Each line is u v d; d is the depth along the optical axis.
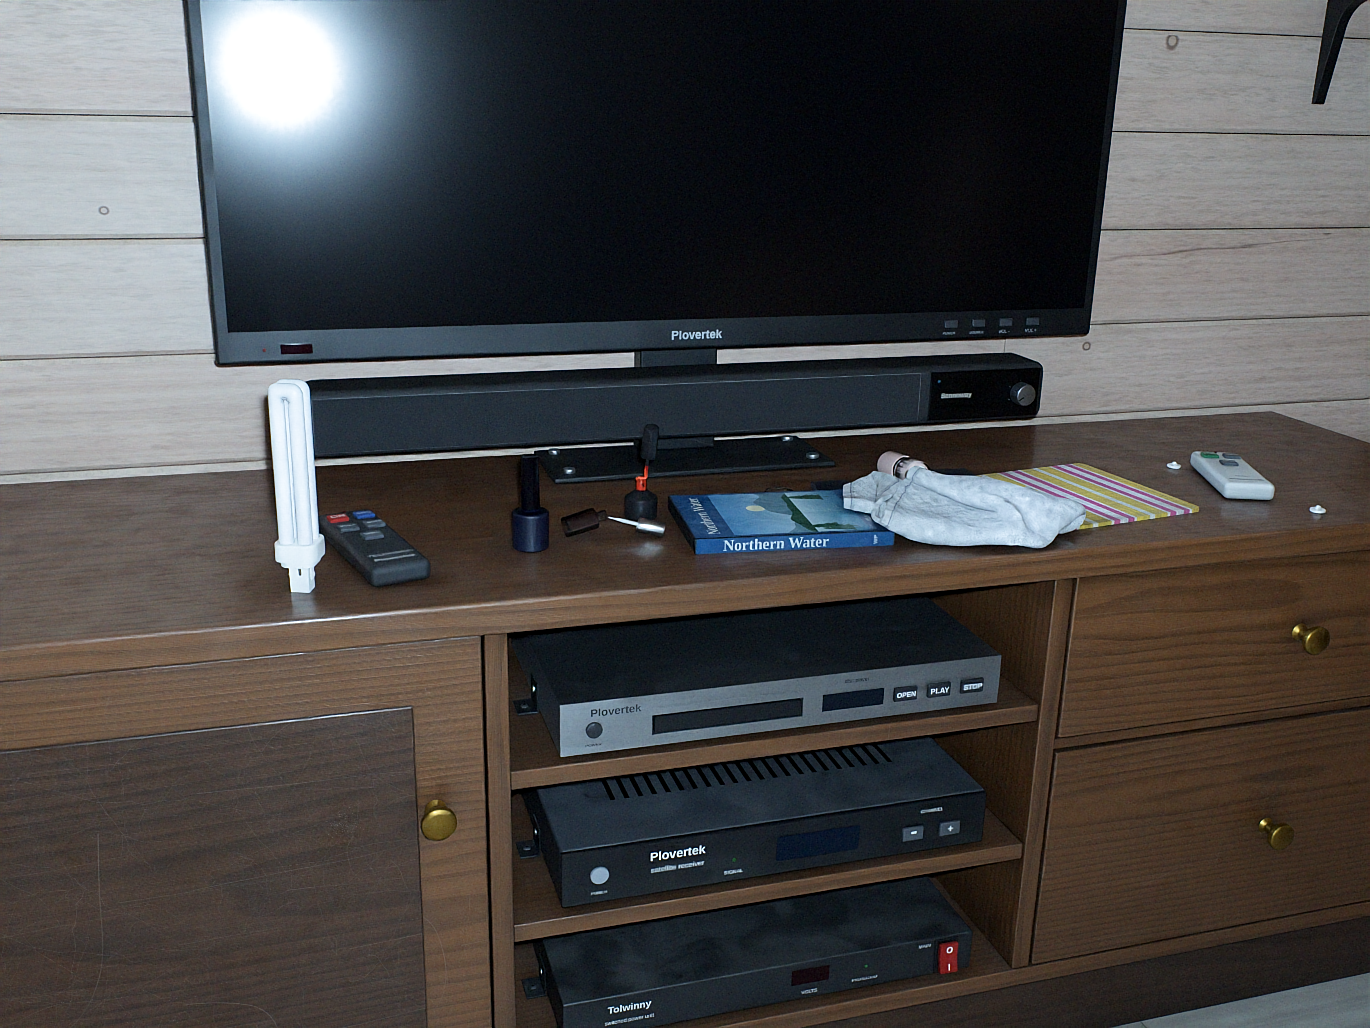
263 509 1.272
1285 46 1.648
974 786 1.304
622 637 1.272
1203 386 1.765
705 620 1.317
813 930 1.339
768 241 1.385
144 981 1.075
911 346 1.617
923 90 1.387
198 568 1.113
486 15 1.237
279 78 1.200
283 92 1.205
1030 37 1.405
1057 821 1.321
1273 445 1.600
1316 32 1.657
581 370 1.389
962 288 1.469
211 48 1.176
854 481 1.316
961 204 1.438
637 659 1.223
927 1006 1.396
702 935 1.327
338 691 1.054
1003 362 1.485
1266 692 1.353
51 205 1.292
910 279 1.447
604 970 1.271
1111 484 1.407
